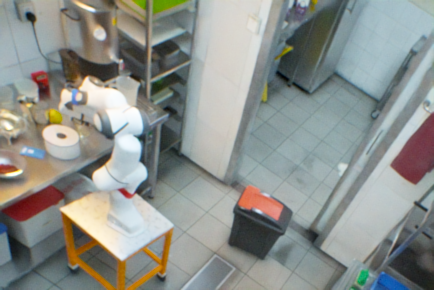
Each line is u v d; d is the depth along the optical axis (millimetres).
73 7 2169
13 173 1994
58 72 2477
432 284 2418
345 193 3219
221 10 2696
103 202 2345
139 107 2624
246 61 2812
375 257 2946
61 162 2196
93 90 2056
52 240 2637
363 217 3118
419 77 2470
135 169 1977
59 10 2407
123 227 2251
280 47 4419
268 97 4639
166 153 3627
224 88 3033
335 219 3268
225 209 3474
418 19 4682
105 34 2261
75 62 2184
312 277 3349
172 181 3462
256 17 2580
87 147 2308
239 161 3479
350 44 5151
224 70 2942
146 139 3036
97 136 2378
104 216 2294
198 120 3351
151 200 3275
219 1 2669
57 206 2505
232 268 3148
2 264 2464
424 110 2438
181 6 2622
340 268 3507
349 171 3072
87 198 2327
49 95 2436
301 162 4181
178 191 3420
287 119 4523
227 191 3604
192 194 3451
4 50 2277
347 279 2312
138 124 1812
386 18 4817
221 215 3420
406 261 2463
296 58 4736
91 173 3029
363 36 5031
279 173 3970
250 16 2584
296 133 4432
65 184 2783
